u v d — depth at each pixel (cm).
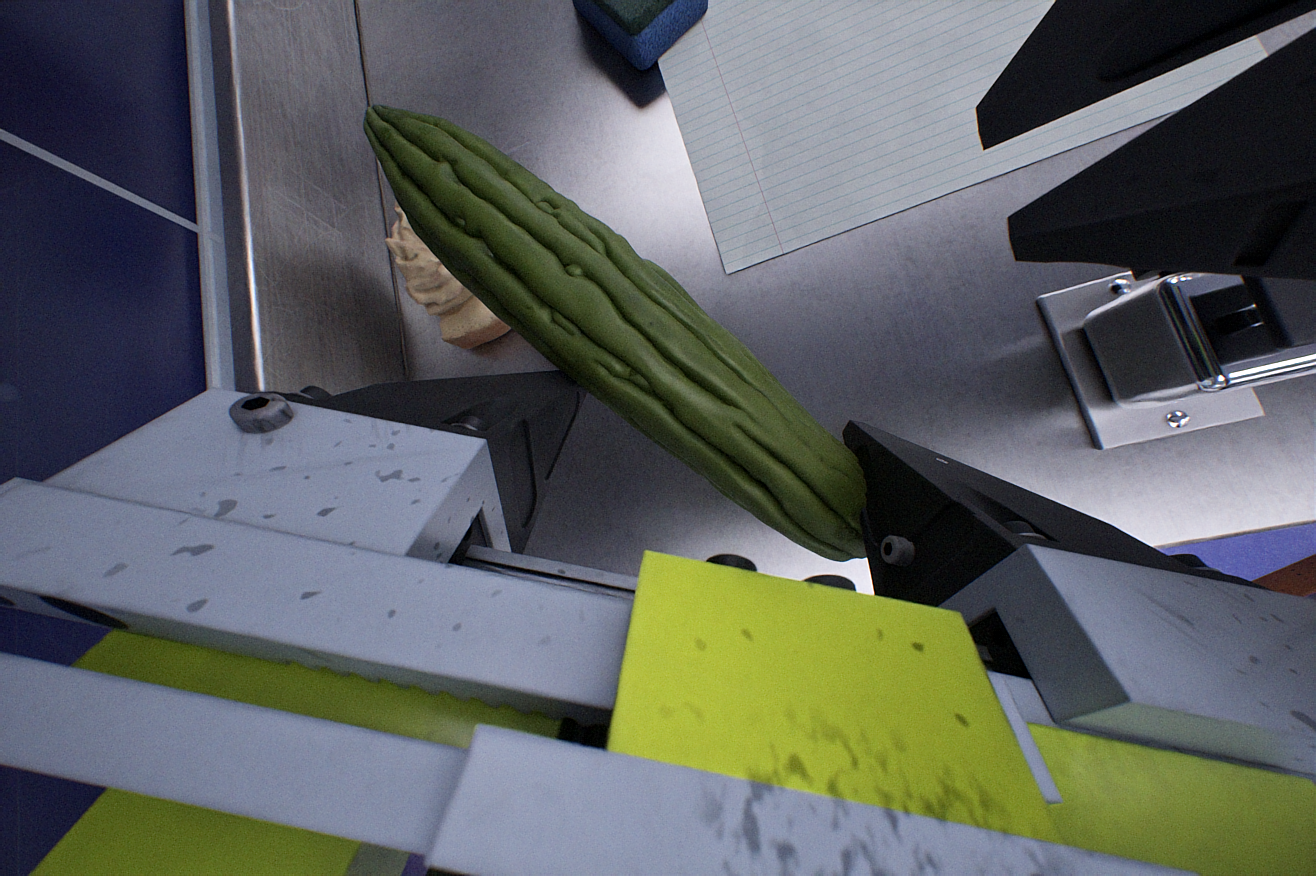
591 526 26.0
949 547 7.1
